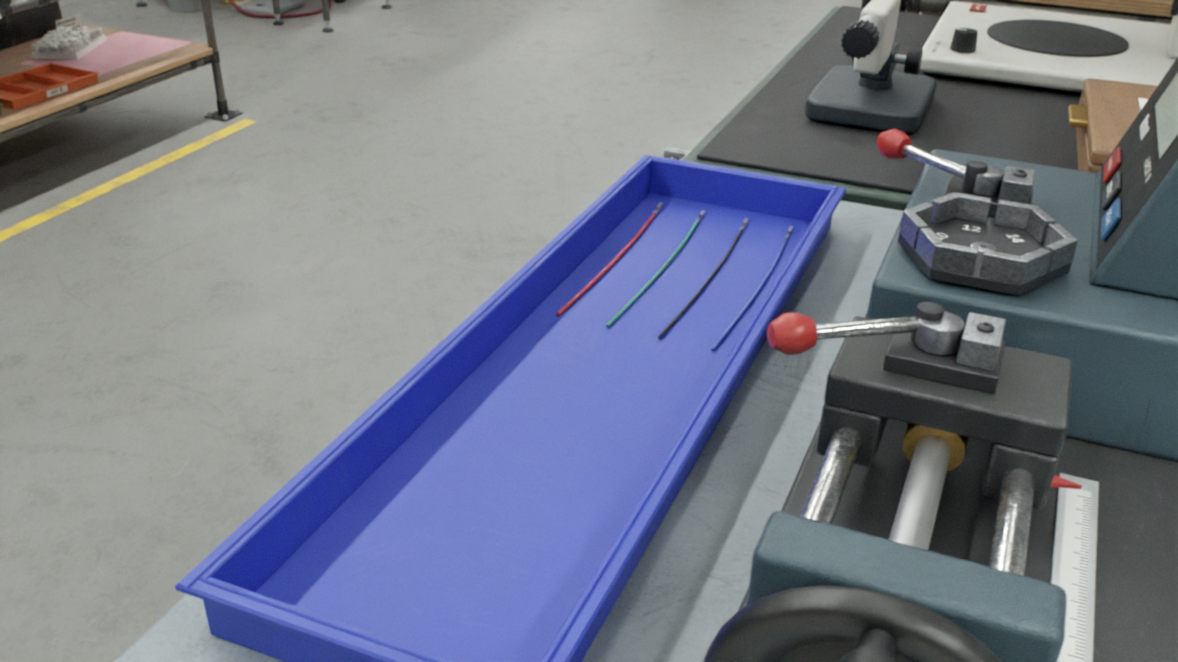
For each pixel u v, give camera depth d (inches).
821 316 25.85
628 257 28.03
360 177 125.57
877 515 18.16
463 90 154.31
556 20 189.29
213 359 90.58
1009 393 16.91
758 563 13.72
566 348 24.02
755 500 19.81
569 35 180.94
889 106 37.14
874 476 19.08
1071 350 19.31
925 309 17.29
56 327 94.61
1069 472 19.29
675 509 19.54
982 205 21.60
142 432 81.44
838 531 13.99
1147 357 18.84
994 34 44.80
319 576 17.64
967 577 13.30
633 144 136.79
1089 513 18.14
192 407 84.42
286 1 192.30
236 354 91.34
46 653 62.57
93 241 109.54
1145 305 19.53
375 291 101.53
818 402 22.64
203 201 118.73
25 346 91.76
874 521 18.02
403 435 20.85
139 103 146.60
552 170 128.65
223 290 101.10
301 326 95.61
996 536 15.54
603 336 24.51
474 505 19.28
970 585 13.18
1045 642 12.58
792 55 45.76
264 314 97.33
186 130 137.91
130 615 65.27
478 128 140.75
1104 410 19.59
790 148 35.65
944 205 21.51
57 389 86.22
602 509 19.25
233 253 107.83
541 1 201.07
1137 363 18.95
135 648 16.44
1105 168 23.66
